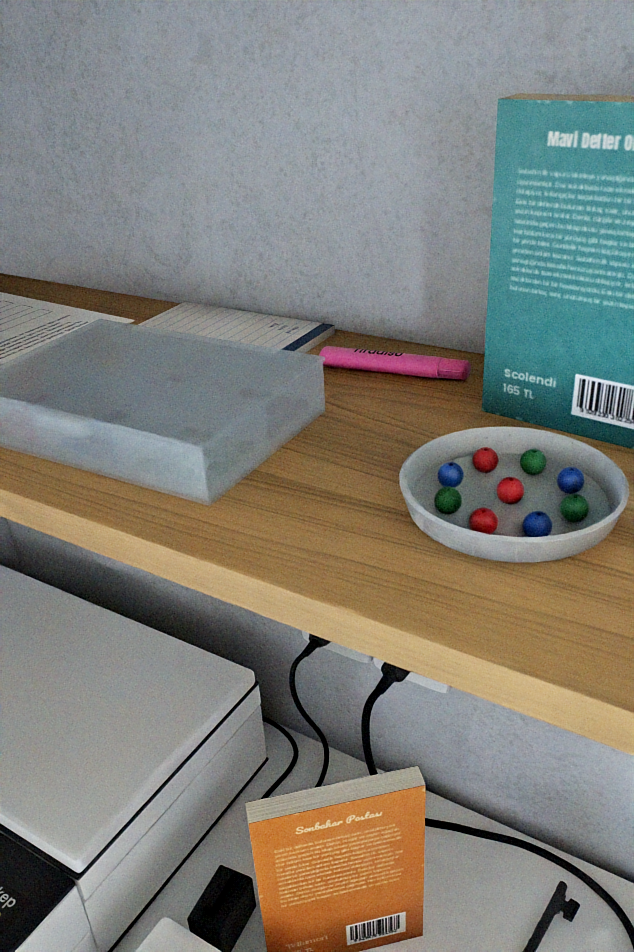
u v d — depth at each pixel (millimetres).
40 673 832
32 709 789
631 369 450
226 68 610
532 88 505
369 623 356
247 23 585
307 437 503
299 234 642
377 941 711
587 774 742
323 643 784
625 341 445
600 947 705
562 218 437
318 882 653
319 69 572
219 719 783
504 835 794
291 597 376
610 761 720
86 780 714
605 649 332
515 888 754
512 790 804
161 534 420
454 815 824
